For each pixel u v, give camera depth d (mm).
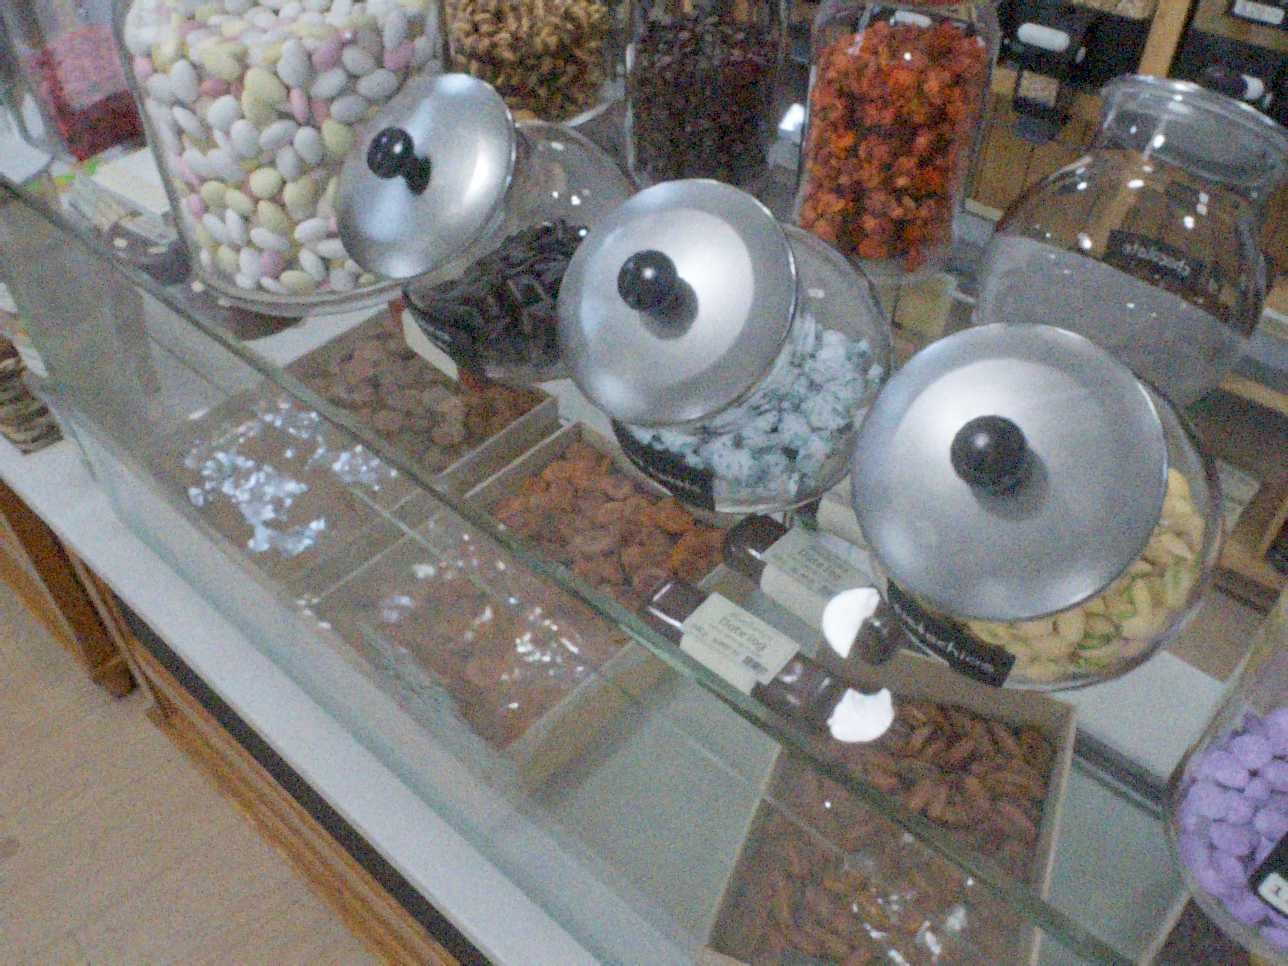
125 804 1873
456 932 1244
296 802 1481
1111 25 1641
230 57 571
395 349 1282
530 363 621
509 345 597
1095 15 1635
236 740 1550
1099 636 433
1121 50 1652
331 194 631
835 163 672
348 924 1604
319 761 990
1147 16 1628
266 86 581
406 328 890
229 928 1719
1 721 1991
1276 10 1490
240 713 1048
